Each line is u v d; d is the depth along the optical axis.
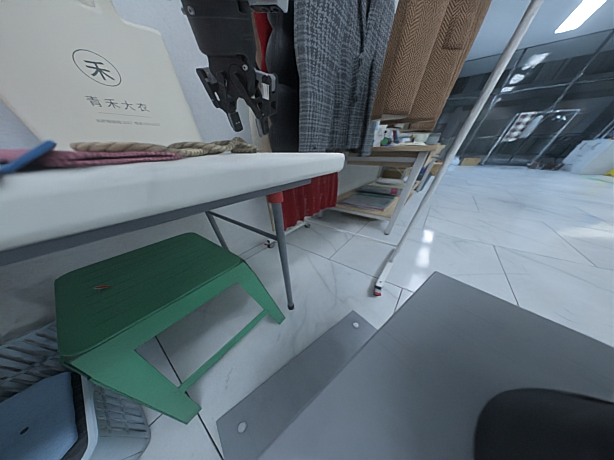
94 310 0.267
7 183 0.069
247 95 0.248
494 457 0.079
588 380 0.114
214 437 0.380
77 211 0.083
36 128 0.296
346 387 0.112
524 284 0.777
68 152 0.106
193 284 0.315
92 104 0.330
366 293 0.744
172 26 0.457
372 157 0.991
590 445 0.064
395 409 0.103
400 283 0.795
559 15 2.909
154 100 0.392
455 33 0.286
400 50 0.247
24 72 0.270
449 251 1.028
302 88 0.379
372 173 2.471
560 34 3.418
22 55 0.264
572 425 0.073
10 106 0.273
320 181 0.884
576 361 0.124
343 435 0.094
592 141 3.549
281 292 0.757
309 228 1.351
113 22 0.311
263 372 0.488
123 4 0.388
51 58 0.282
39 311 0.487
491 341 0.137
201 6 0.169
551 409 0.084
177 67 0.496
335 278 0.832
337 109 0.507
